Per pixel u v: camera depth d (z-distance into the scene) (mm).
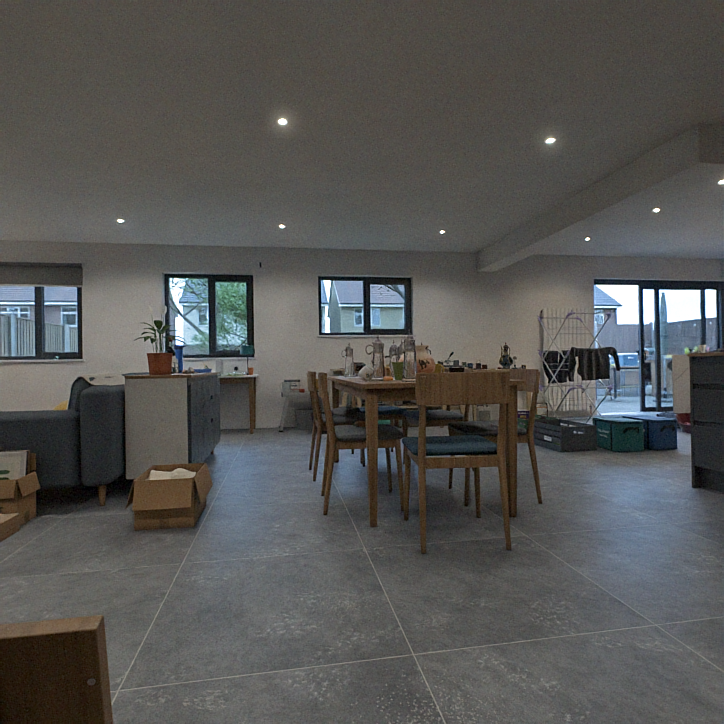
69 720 485
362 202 4787
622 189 4029
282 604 1650
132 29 2300
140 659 1350
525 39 2414
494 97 2936
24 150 3545
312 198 4651
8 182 4141
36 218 5132
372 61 2570
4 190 4323
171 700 1181
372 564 1971
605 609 1583
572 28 2340
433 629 1479
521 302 7144
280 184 4282
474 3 2168
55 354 6141
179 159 3738
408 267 6850
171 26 2284
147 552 2136
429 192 4538
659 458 4027
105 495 2893
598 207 4335
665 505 2714
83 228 5521
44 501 2995
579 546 2129
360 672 1277
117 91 2811
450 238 6207
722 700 1151
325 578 1847
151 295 6256
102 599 1705
